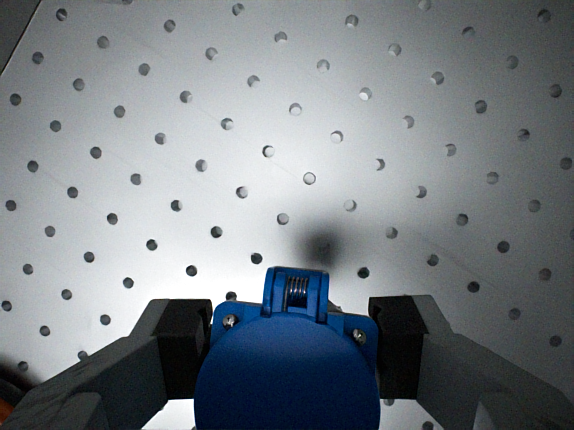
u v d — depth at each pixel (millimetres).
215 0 205
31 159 219
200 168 223
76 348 229
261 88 208
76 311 226
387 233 223
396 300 96
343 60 204
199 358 94
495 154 204
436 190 208
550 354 213
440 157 206
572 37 197
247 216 215
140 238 220
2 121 218
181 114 212
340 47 203
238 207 215
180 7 206
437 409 84
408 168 207
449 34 200
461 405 78
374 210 211
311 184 211
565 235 206
